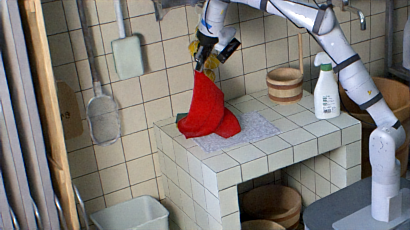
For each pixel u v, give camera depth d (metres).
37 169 2.143
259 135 2.571
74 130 2.452
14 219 2.118
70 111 2.415
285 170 3.097
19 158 2.061
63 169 2.172
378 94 2.354
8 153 2.092
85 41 2.346
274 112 2.730
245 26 2.730
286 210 3.114
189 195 2.623
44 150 2.095
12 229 2.139
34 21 1.967
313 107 2.766
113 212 2.680
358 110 3.160
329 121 2.667
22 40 1.930
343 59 2.327
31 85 1.995
